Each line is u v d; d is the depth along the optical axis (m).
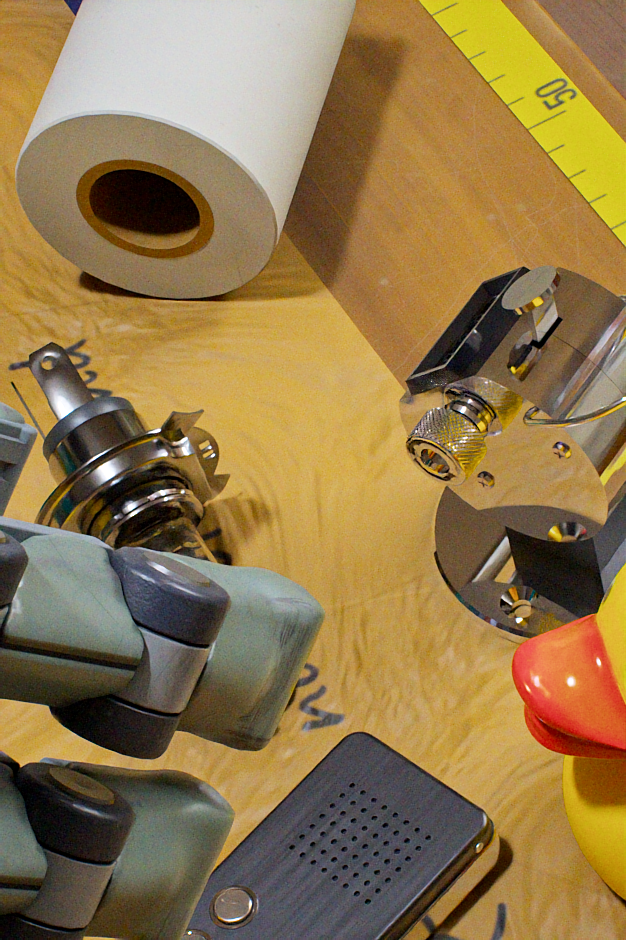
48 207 0.624
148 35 0.607
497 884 0.526
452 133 0.656
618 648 0.472
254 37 0.613
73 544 0.317
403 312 0.623
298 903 0.516
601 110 0.650
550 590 0.561
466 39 0.675
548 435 0.526
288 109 0.616
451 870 0.515
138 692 0.319
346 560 0.582
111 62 0.604
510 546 0.570
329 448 0.602
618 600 0.475
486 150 0.650
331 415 0.608
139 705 0.319
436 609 0.569
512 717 0.549
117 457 0.560
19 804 0.321
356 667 0.564
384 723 0.554
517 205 0.637
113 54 0.606
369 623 0.570
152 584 0.317
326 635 0.571
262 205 0.606
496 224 0.634
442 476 0.537
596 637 0.478
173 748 0.561
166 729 0.323
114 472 0.559
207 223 0.615
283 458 0.603
